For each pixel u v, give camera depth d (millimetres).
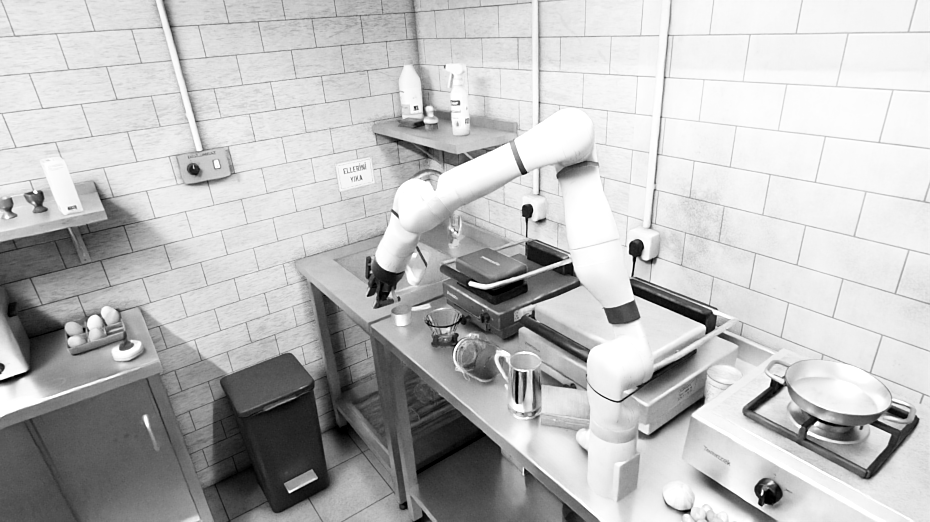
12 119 1620
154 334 2052
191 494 1896
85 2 1634
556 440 1243
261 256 2201
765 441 1010
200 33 1833
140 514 1835
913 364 1160
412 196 1025
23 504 1592
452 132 2030
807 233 1255
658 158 1518
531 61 1801
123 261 1913
